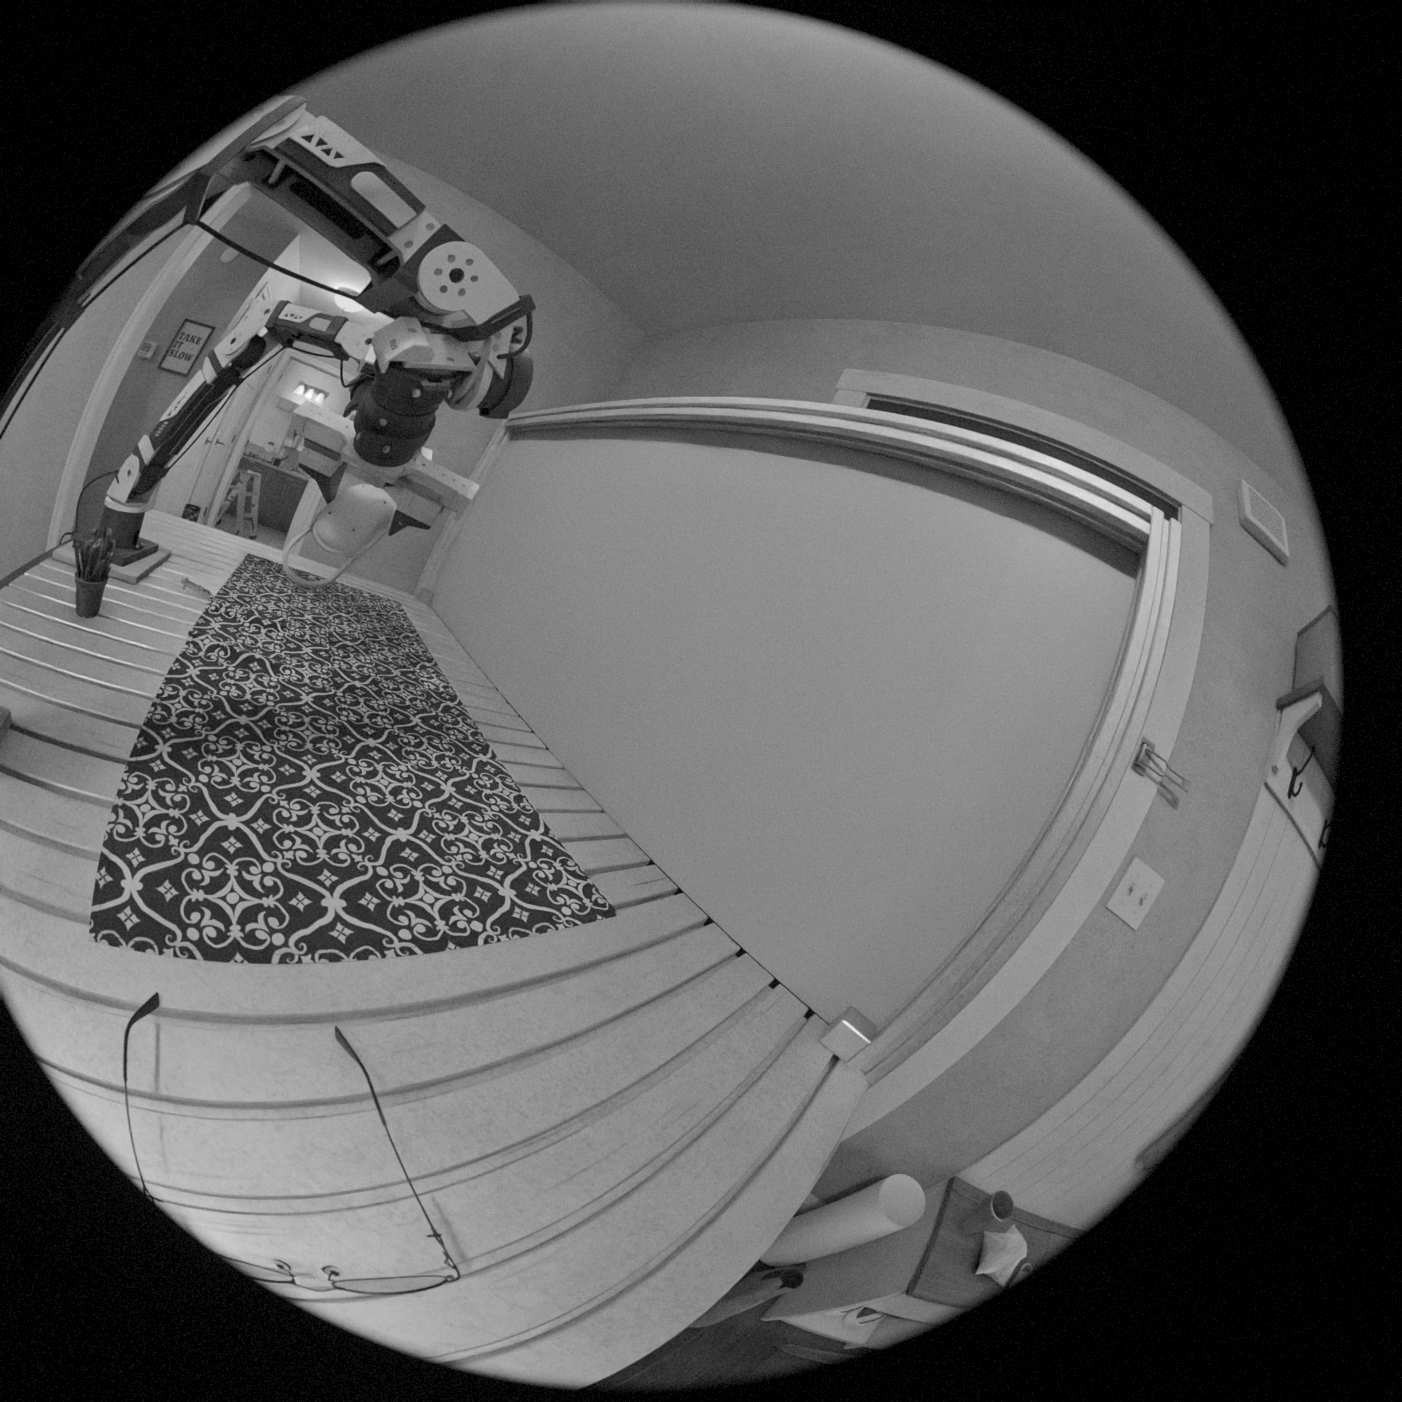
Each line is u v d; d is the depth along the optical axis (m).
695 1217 0.110
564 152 0.547
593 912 0.370
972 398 0.703
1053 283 0.315
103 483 0.854
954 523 0.350
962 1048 0.496
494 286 0.192
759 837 0.435
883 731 0.375
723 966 0.389
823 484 0.459
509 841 0.409
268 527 4.372
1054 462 0.244
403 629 0.841
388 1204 0.066
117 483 0.250
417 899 0.276
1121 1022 0.265
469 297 0.187
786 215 0.639
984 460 0.297
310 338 0.343
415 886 0.286
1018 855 0.264
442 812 0.392
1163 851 0.338
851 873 0.364
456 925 0.274
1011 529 0.307
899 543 0.390
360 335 0.332
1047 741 0.266
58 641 0.144
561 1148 0.142
